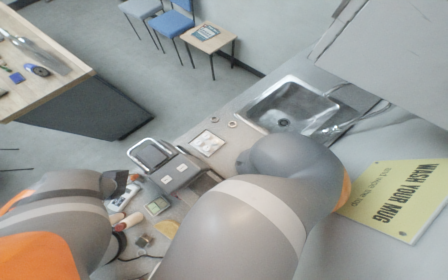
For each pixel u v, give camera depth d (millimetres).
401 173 304
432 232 198
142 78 1954
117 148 1667
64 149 1680
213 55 2041
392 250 211
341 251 258
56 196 217
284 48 1350
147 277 566
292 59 865
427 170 271
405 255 197
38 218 162
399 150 373
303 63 854
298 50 1284
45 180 284
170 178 431
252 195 146
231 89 1866
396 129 460
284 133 311
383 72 183
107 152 1656
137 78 1956
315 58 223
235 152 705
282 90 901
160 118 1768
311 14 1010
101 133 1393
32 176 1595
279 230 120
